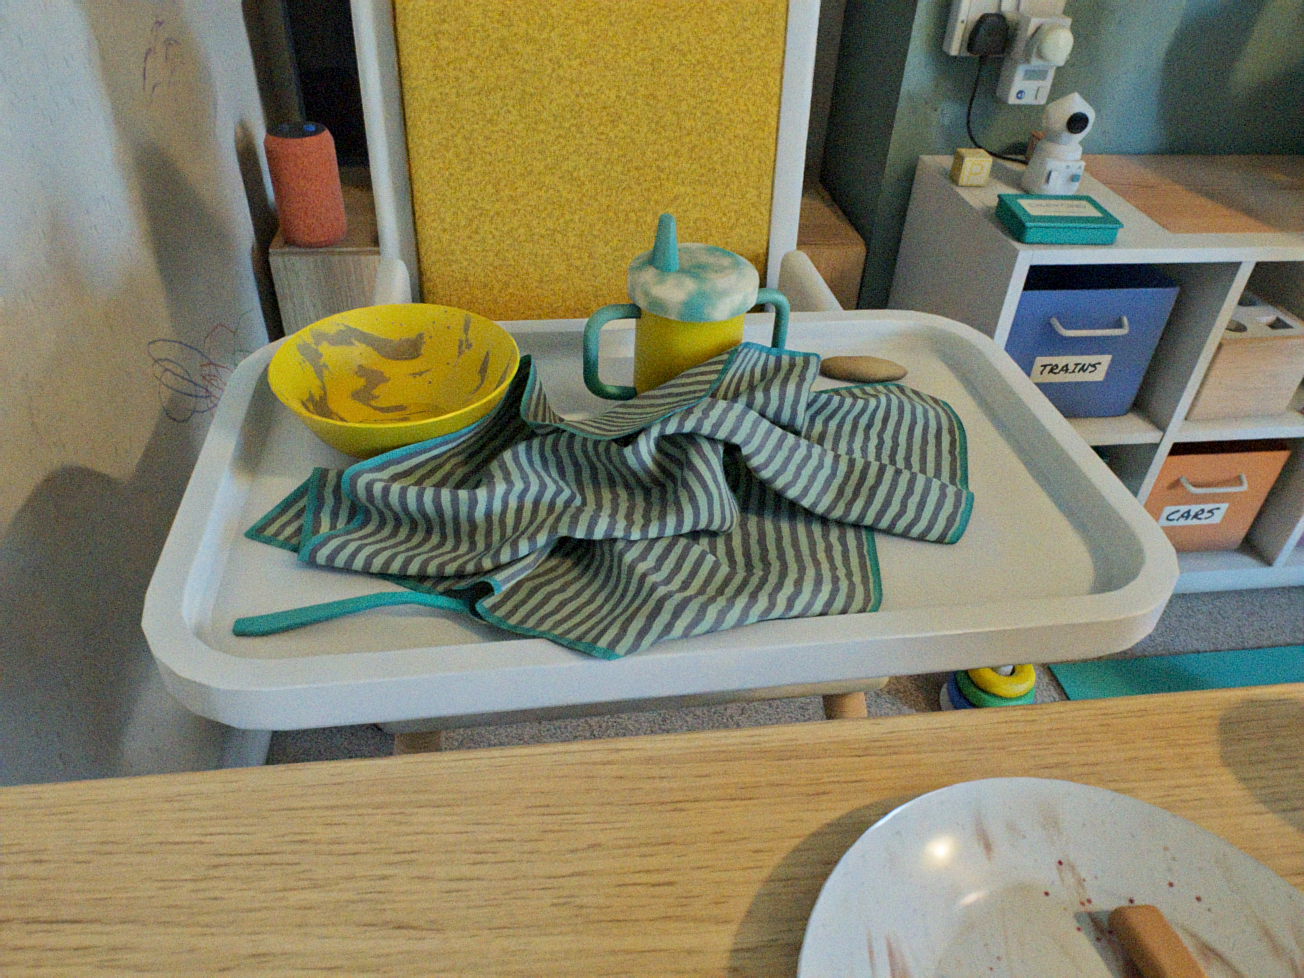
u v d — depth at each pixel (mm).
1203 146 1460
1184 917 333
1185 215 1241
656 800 372
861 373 605
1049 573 472
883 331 649
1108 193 1296
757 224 806
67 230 790
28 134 733
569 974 317
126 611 871
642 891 342
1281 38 1374
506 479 453
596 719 1320
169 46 1049
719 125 758
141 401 927
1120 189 1309
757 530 481
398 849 350
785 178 806
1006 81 1295
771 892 344
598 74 726
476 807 366
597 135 748
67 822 353
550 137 745
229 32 1278
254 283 1344
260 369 557
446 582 445
